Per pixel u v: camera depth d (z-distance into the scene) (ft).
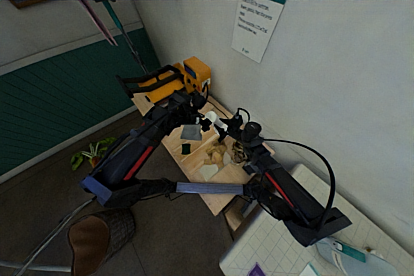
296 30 1.084
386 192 1.320
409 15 0.642
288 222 0.861
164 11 2.536
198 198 4.286
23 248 3.536
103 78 4.285
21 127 3.725
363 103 1.033
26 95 3.324
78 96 4.172
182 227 3.880
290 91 1.479
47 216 3.956
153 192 1.243
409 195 1.161
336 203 1.709
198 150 2.407
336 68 1.032
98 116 5.144
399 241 1.543
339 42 0.927
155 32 3.593
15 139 3.825
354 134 1.228
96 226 3.451
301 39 1.095
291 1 0.993
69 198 4.227
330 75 1.092
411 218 1.265
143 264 3.449
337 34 0.910
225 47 1.851
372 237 1.522
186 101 0.955
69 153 5.023
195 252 3.592
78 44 3.308
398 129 0.959
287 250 1.461
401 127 0.939
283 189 0.801
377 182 1.333
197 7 1.794
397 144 1.017
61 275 3.292
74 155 4.603
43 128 4.143
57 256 3.484
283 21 1.116
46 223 3.863
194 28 2.135
